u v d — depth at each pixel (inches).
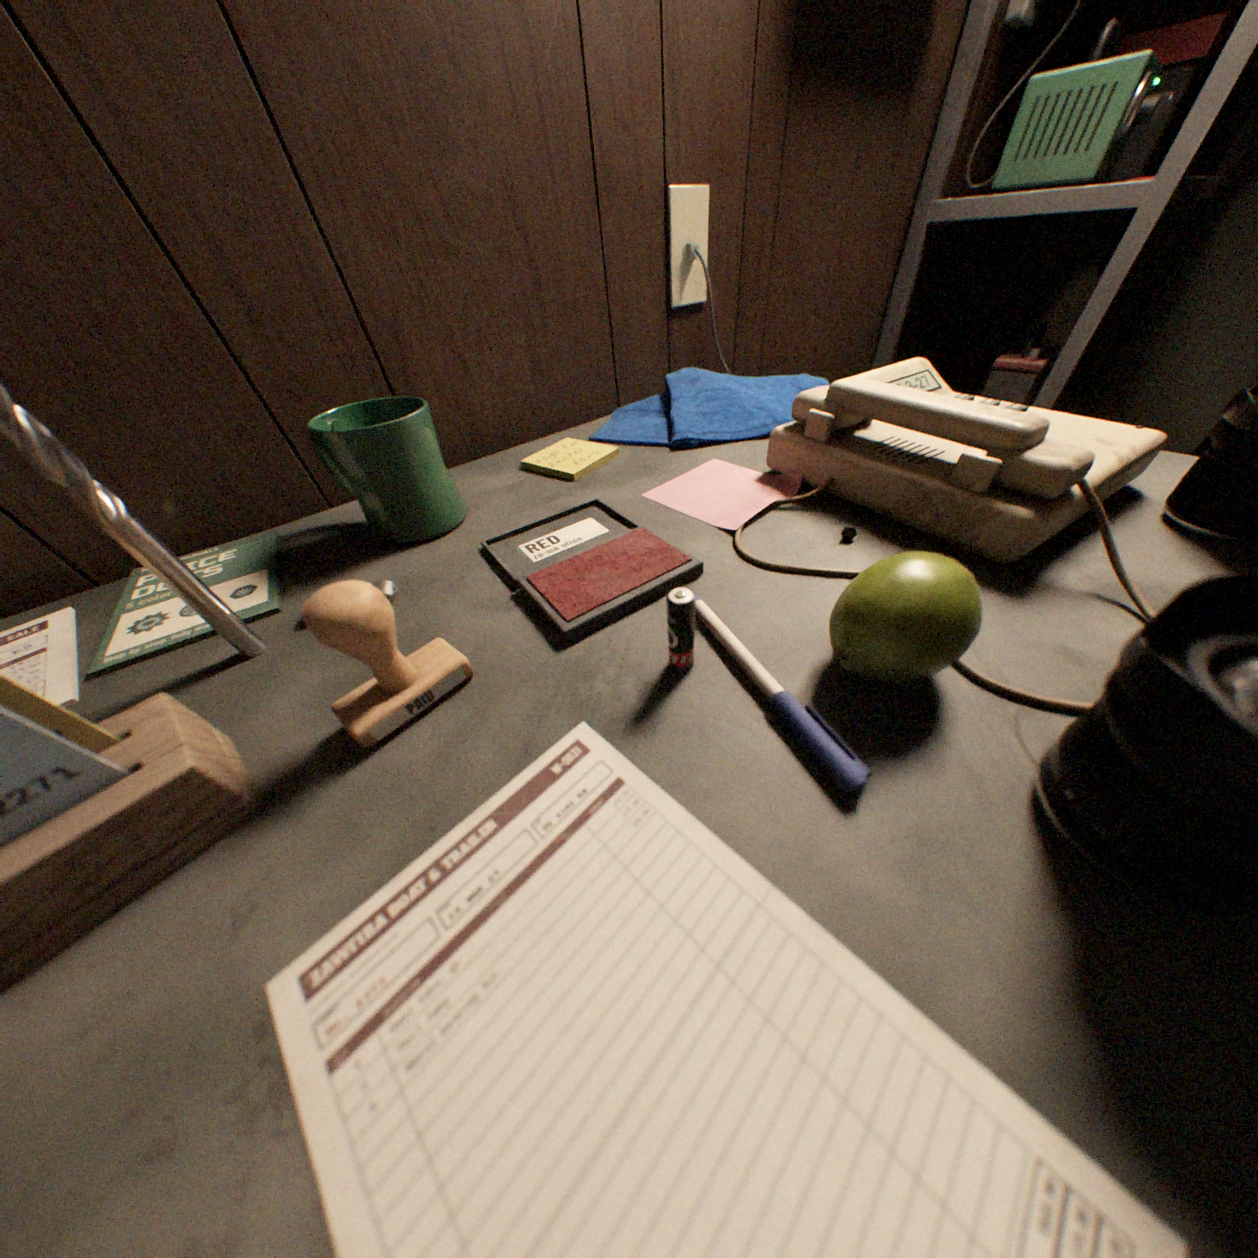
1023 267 48.74
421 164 13.60
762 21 18.40
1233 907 4.88
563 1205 4.07
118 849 5.89
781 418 18.28
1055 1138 4.17
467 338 16.78
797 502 13.98
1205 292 41.07
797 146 22.64
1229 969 5.01
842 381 12.84
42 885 5.44
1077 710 7.57
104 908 6.05
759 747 7.52
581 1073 4.70
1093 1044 4.64
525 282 17.19
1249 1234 3.74
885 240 31.72
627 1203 4.05
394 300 14.76
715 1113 4.43
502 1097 4.61
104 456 12.19
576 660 9.36
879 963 5.25
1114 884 5.70
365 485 12.18
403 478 12.25
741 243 23.38
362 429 10.97
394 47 12.11
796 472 14.43
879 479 12.08
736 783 7.06
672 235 20.19
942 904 5.65
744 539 12.54
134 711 6.98
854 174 26.44
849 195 26.97
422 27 12.27
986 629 9.27
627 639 9.74
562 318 18.84
